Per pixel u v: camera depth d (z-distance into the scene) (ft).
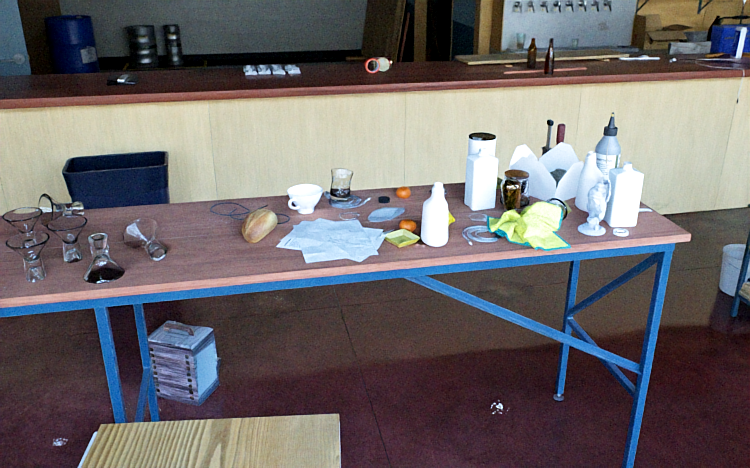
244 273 6.344
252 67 15.043
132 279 6.224
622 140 15.967
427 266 6.681
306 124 14.193
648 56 17.120
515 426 9.722
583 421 9.828
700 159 16.640
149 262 6.543
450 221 7.226
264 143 14.153
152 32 34.641
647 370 7.893
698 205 17.150
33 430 9.593
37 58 29.686
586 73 15.020
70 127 13.208
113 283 6.152
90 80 14.053
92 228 7.281
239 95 13.317
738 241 15.589
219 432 5.727
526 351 11.460
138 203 12.608
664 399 10.301
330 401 10.217
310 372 10.885
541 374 10.867
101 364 11.056
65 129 13.202
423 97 14.520
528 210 7.204
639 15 21.763
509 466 8.994
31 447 9.278
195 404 10.096
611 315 12.551
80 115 13.165
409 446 9.333
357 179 14.902
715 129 16.406
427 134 14.857
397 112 14.521
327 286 13.519
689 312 12.664
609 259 14.698
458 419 9.855
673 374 10.885
